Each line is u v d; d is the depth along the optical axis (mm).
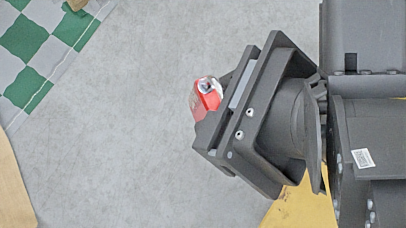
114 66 940
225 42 947
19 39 948
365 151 597
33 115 927
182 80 936
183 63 941
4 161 910
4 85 935
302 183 863
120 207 901
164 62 941
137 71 939
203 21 953
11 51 945
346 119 617
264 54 778
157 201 902
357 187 603
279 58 772
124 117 925
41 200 903
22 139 920
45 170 911
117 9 957
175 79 936
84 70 939
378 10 679
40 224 897
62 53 944
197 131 811
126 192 905
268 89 763
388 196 586
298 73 802
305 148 690
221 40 947
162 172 910
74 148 917
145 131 921
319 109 677
